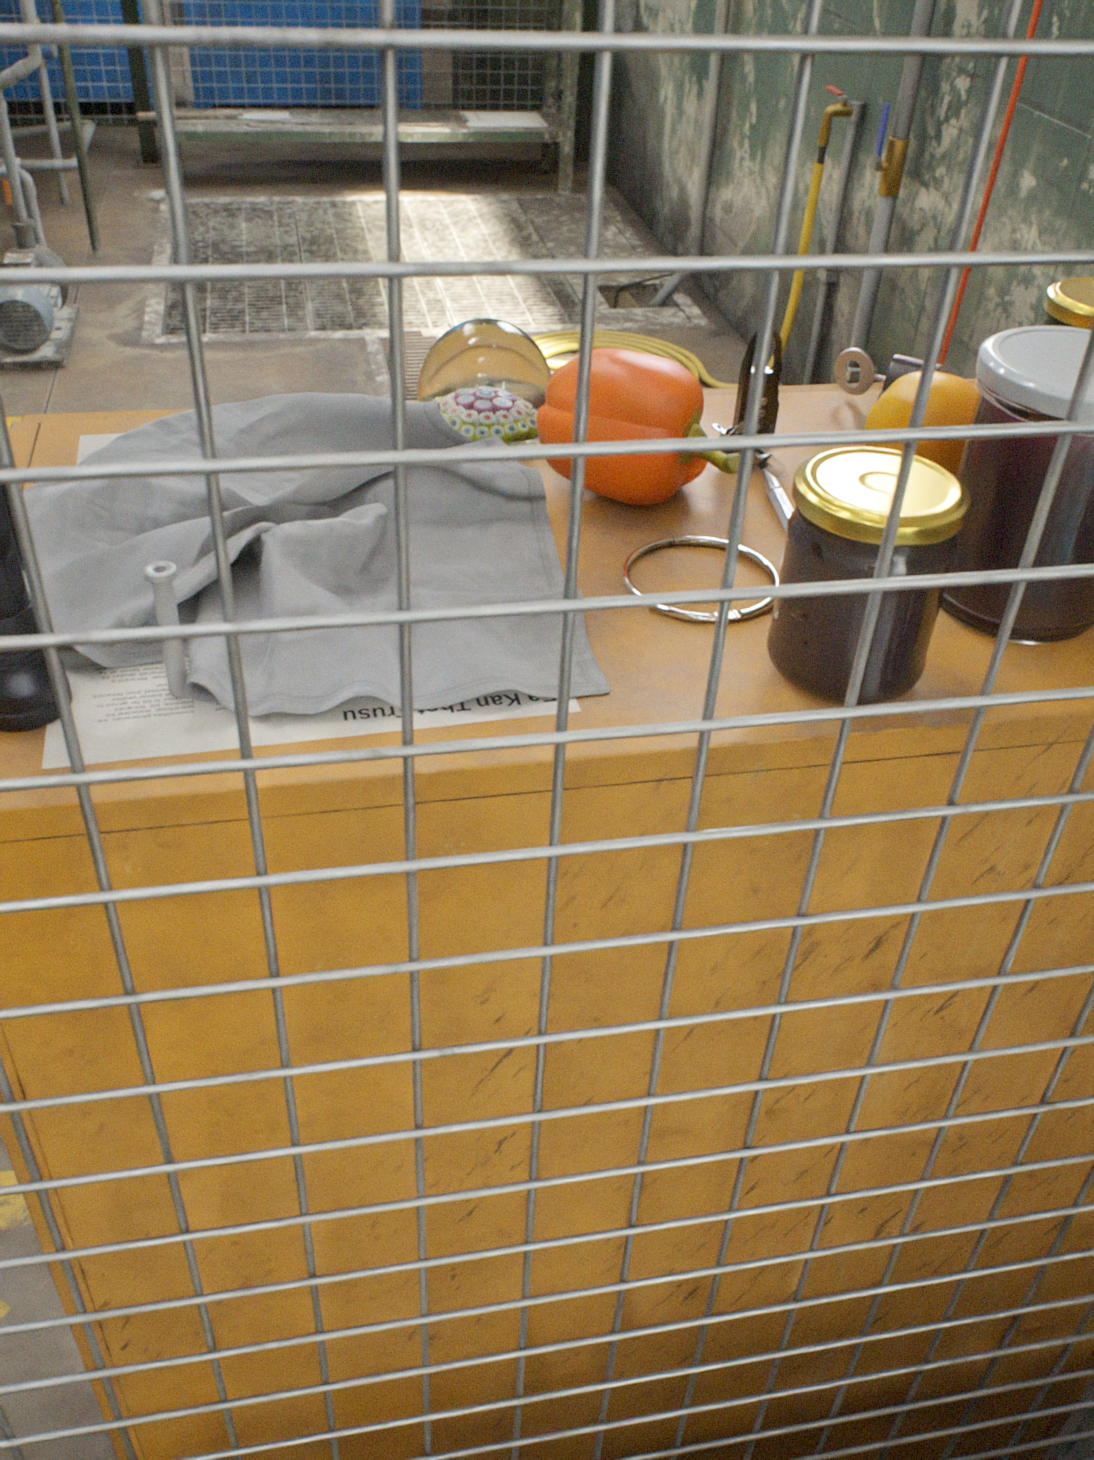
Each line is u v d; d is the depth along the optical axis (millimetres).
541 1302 625
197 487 614
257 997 547
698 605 595
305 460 336
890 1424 961
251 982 453
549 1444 868
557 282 3693
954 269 343
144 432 689
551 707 526
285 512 613
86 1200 609
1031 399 514
